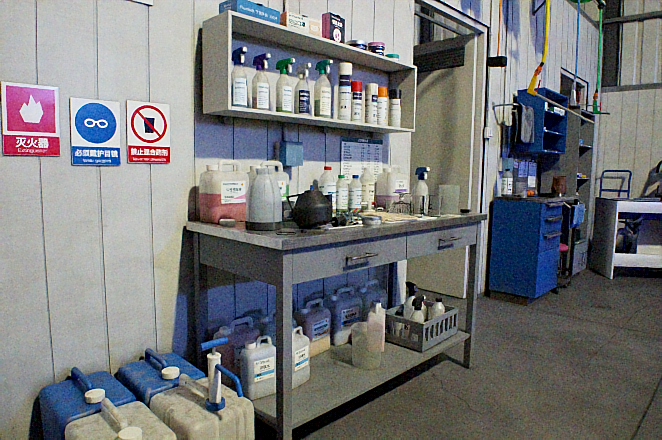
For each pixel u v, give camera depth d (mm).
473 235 2355
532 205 3543
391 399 2125
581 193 4707
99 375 1583
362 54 2249
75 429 1242
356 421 1931
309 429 1865
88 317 1611
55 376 1544
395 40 2726
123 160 1652
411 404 2080
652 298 3864
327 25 2117
